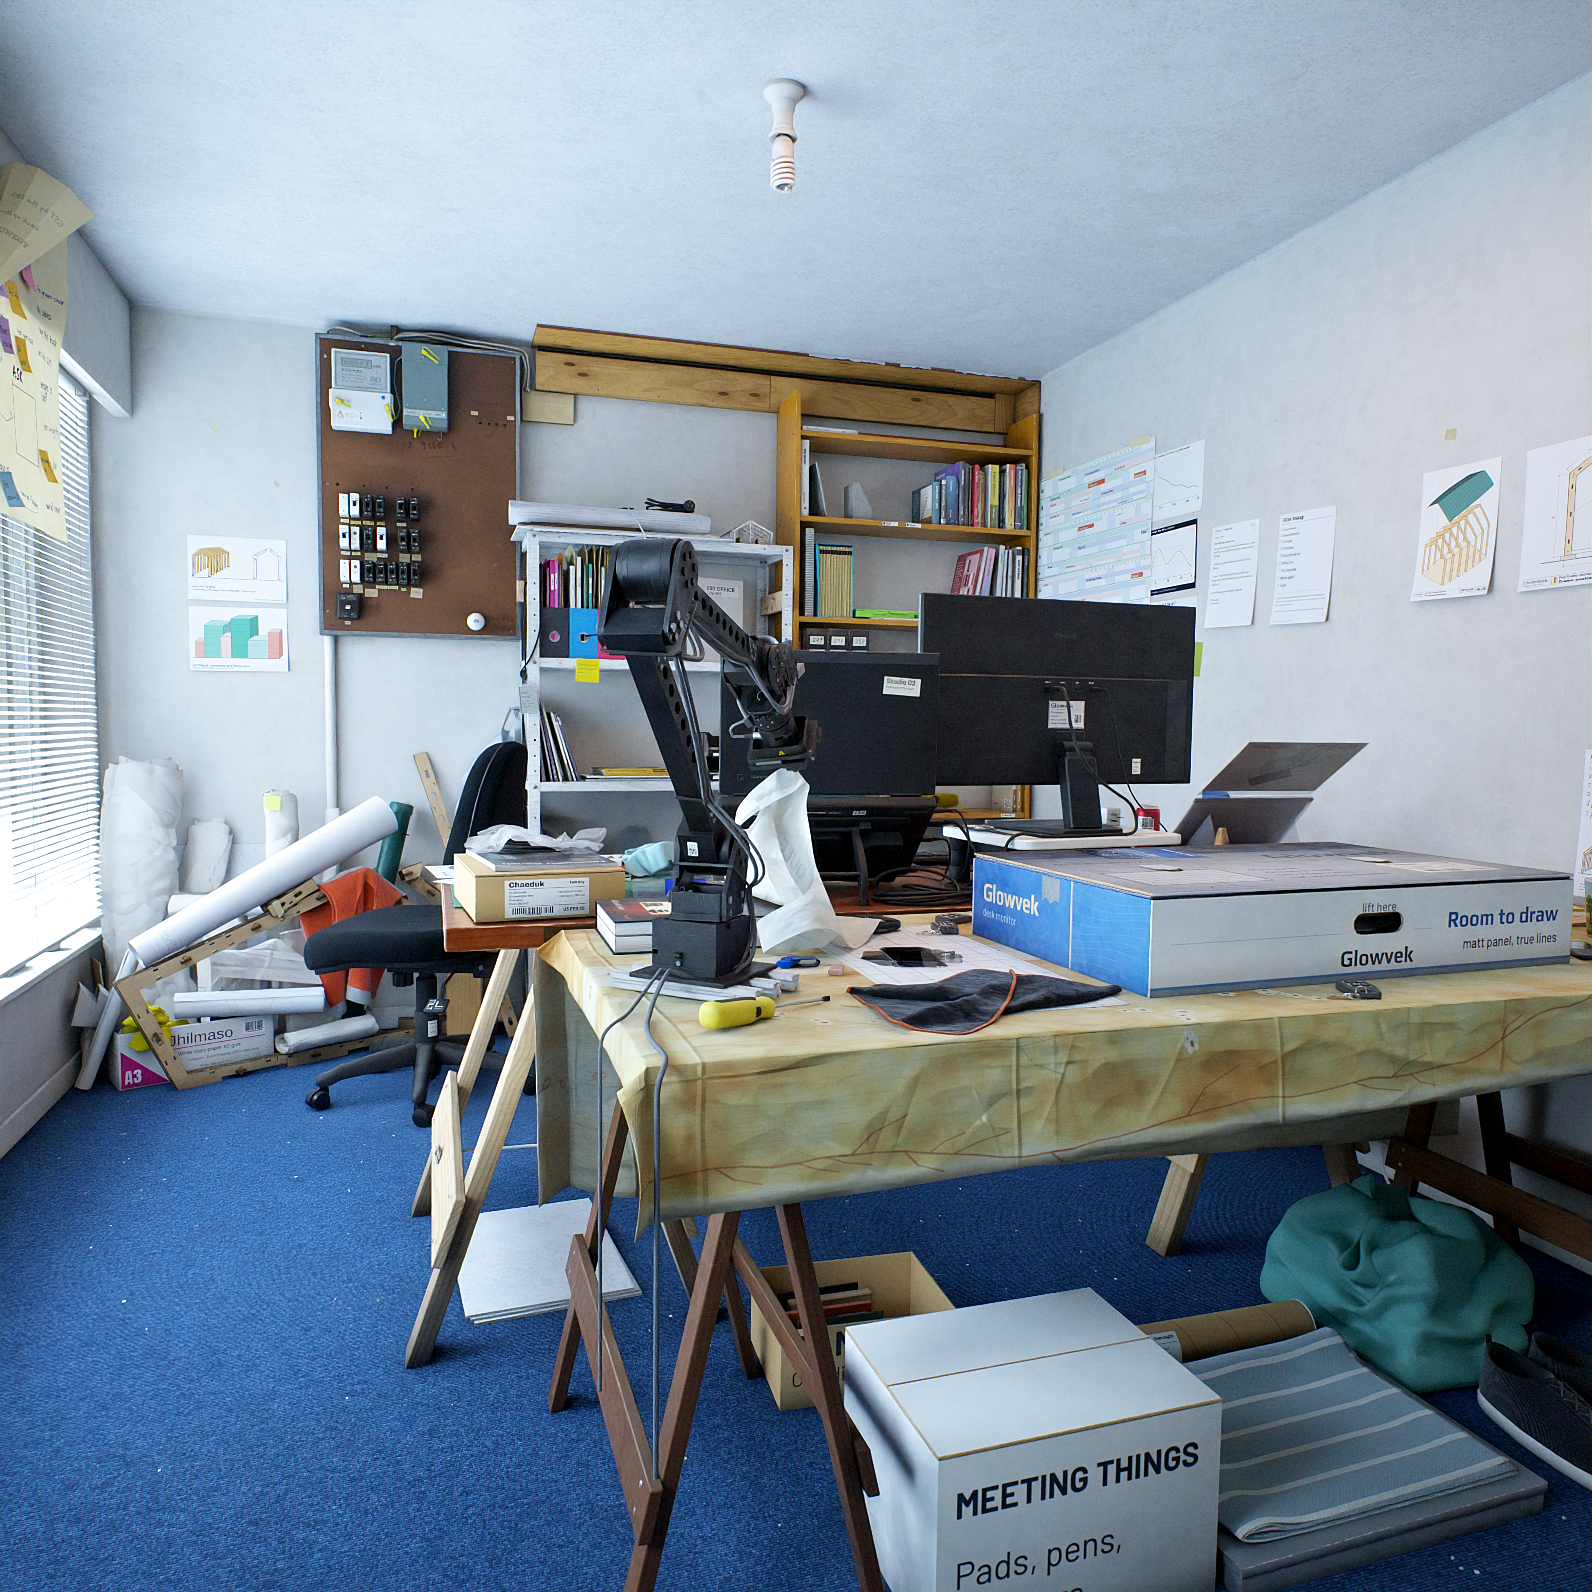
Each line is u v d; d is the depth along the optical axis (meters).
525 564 4.114
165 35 2.243
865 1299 2.012
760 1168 1.203
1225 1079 1.371
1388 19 2.147
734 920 1.471
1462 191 2.613
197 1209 2.568
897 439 4.228
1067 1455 1.383
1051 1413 1.415
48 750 3.677
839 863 2.350
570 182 2.838
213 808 3.866
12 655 3.586
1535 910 1.701
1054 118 2.512
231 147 2.683
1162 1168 2.870
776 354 4.113
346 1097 3.332
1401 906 1.612
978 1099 1.275
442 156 2.714
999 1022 1.350
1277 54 2.263
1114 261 3.284
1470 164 2.592
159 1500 1.617
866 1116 1.235
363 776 3.999
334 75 2.376
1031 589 4.427
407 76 2.376
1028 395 4.487
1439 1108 2.492
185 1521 1.575
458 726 4.082
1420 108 2.454
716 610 1.451
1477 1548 1.552
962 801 4.685
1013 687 2.349
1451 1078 1.476
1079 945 1.624
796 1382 1.845
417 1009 3.362
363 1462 1.704
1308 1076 1.407
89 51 2.300
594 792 4.240
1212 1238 2.481
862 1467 1.333
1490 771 2.556
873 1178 1.242
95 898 3.481
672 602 1.239
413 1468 1.692
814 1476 1.684
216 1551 1.519
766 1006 1.344
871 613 4.247
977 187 2.840
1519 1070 1.510
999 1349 1.558
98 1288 2.210
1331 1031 1.412
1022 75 2.347
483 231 3.130
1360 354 2.903
